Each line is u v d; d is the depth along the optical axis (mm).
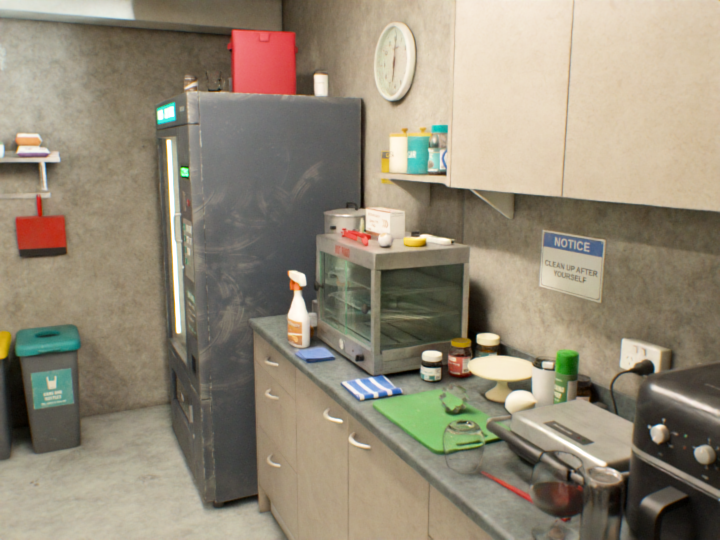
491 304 2169
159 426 3799
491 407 1788
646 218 1575
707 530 1030
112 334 3914
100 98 3665
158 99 3797
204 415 2793
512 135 1547
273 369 2527
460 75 1720
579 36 1331
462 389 1739
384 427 1658
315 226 2862
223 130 2620
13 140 3518
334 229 2555
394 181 2394
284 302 2861
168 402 4133
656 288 1565
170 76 3803
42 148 3424
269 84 2877
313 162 2807
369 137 2893
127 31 3665
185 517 2858
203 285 2694
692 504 1052
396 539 1658
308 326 2310
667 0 1139
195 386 2864
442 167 2152
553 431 1388
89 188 3721
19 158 3370
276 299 2842
